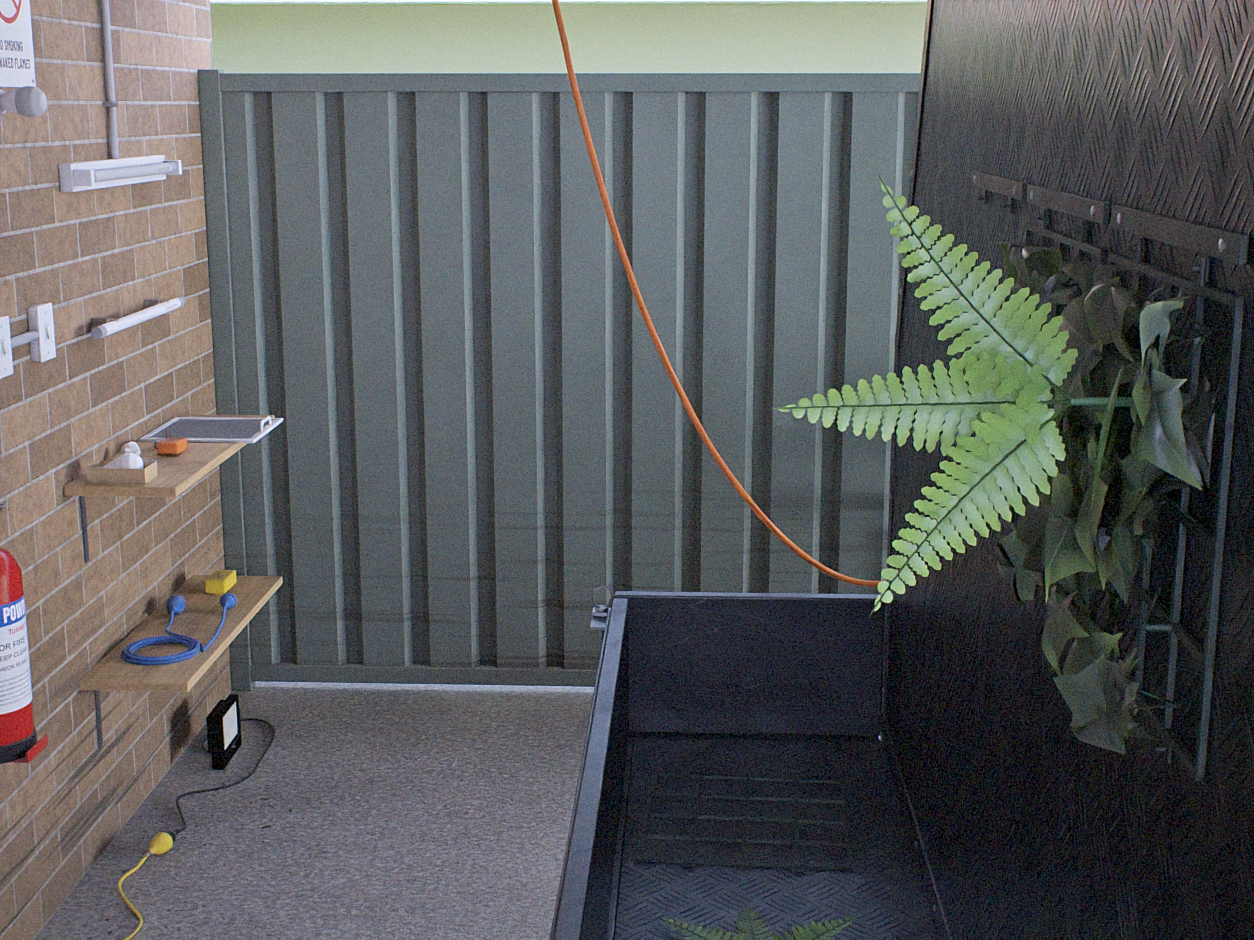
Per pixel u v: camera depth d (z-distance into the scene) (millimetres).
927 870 1803
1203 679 831
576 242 4547
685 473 4699
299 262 4594
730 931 1702
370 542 4764
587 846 1471
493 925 3479
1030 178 1299
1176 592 882
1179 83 899
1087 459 907
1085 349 912
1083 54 1124
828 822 1987
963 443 865
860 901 1794
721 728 2259
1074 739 1130
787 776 2127
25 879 3375
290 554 4793
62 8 3524
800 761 2176
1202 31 858
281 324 4638
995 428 866
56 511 3519
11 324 3278
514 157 4504
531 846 3850
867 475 4655
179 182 4332
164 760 4257
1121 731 870
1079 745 1115
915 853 1900
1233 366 793
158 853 3783
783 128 4455
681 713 2257
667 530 4716
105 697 3824
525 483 4704
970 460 871
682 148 4492
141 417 4053
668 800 2054
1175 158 905
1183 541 876
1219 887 817
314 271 4598
